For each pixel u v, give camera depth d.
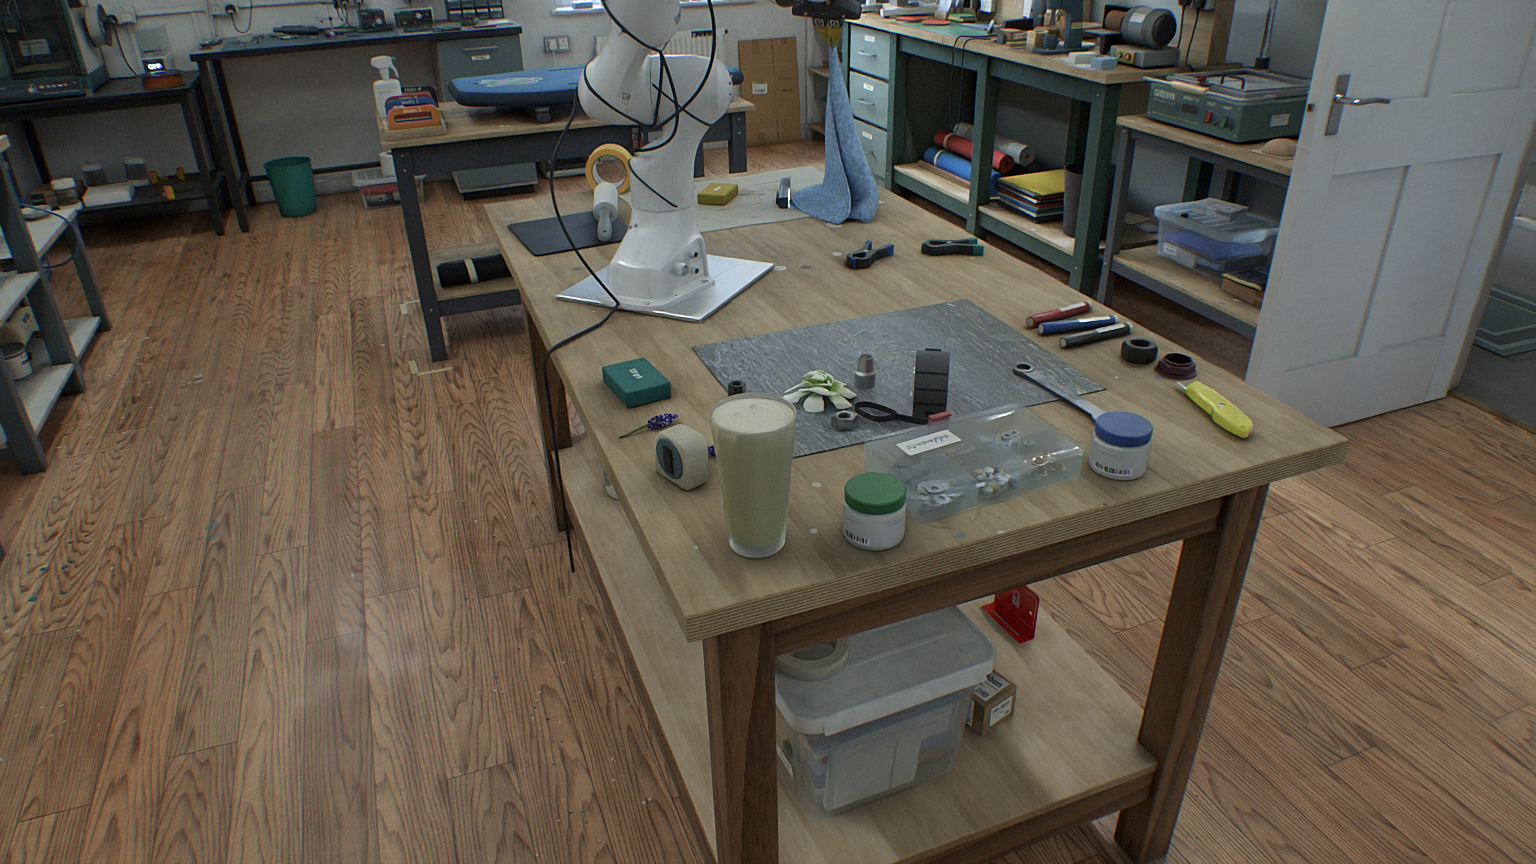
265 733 2.000
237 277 4.458
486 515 2.697
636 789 1.863
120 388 3.457
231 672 2.161
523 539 2.594
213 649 2.229
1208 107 3.148
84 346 3.641
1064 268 3.976
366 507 2.744
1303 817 1.761
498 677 2.138
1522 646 2.134
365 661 2.189
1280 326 2.718
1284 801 1.795
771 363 1.489
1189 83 3.247
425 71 5.601
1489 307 3.834
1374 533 2.527
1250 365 2.790
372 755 1.946
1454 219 2.816
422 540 2.599
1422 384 3.092
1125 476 1.178
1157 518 1.296
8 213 3.104
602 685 2.112
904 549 1.072
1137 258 3.648
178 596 2.403
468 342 3.737
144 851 1.745
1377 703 2.002
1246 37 3.639
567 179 5.815
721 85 1.596
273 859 1.731
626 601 1.969
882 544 1.064
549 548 2.557
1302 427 1.287
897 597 1.182
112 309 4.149
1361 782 1.825
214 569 2.500
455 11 5.353
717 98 1.599
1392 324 2.922
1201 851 1.708
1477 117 2.644
